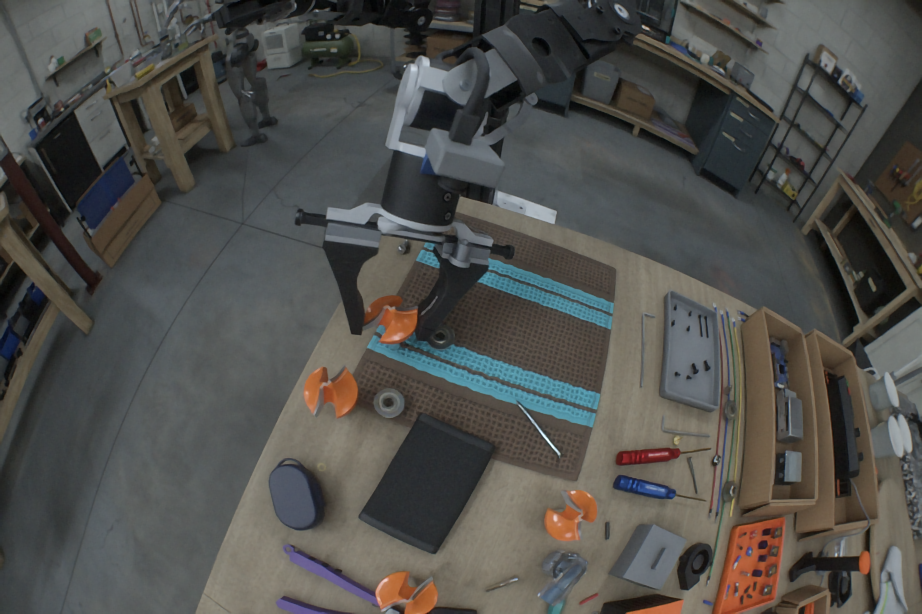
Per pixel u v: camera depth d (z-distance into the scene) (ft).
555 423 0.987
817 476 0.452
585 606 0.586
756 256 4.785
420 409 1.031
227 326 3.974
